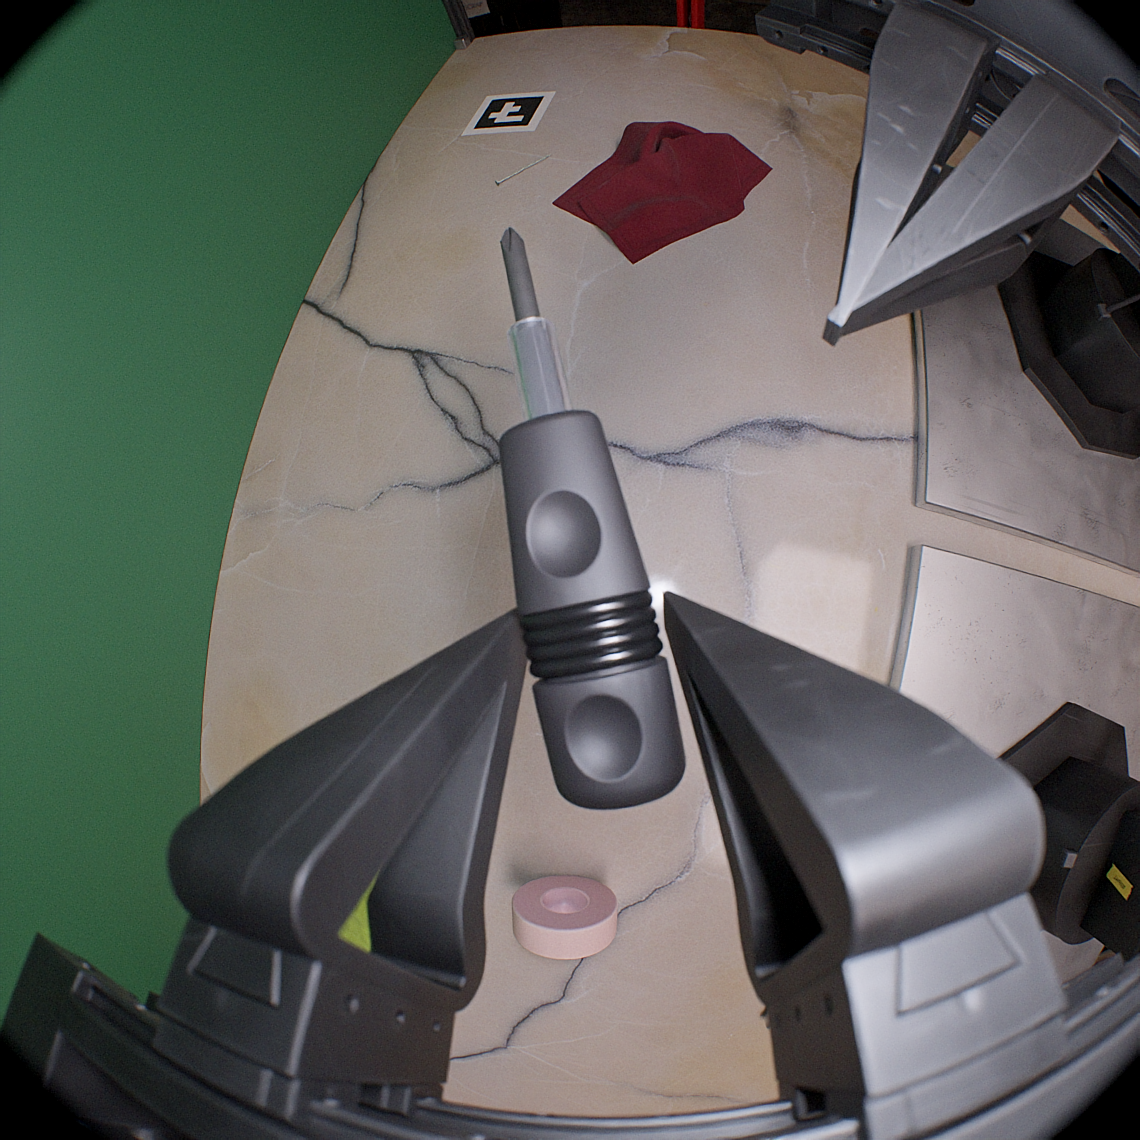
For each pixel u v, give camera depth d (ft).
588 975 0.938
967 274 0.221
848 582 0.953
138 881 0.864
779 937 0.171
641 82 1.201
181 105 0.565
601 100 1.212
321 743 0.172
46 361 0.553
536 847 0.999
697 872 0.935
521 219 1.185
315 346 1.251
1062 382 0.812
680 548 1.021
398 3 0.957
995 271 0.220
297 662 1.146
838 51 0.229
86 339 0.635
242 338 1.103
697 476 1.031
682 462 1.039
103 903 0.714
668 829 0.958
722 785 0.222
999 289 0.884
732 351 1.047
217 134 0.712
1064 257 0.846
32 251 0.418
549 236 1.162
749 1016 0.853
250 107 0.752
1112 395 0.705
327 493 1.180
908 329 0.978
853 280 0.218
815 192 1.055
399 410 1.170
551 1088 0.896
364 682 1.107
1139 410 0.745
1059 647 0.788
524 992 0.955
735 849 0.197
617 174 1.087
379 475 1.158
